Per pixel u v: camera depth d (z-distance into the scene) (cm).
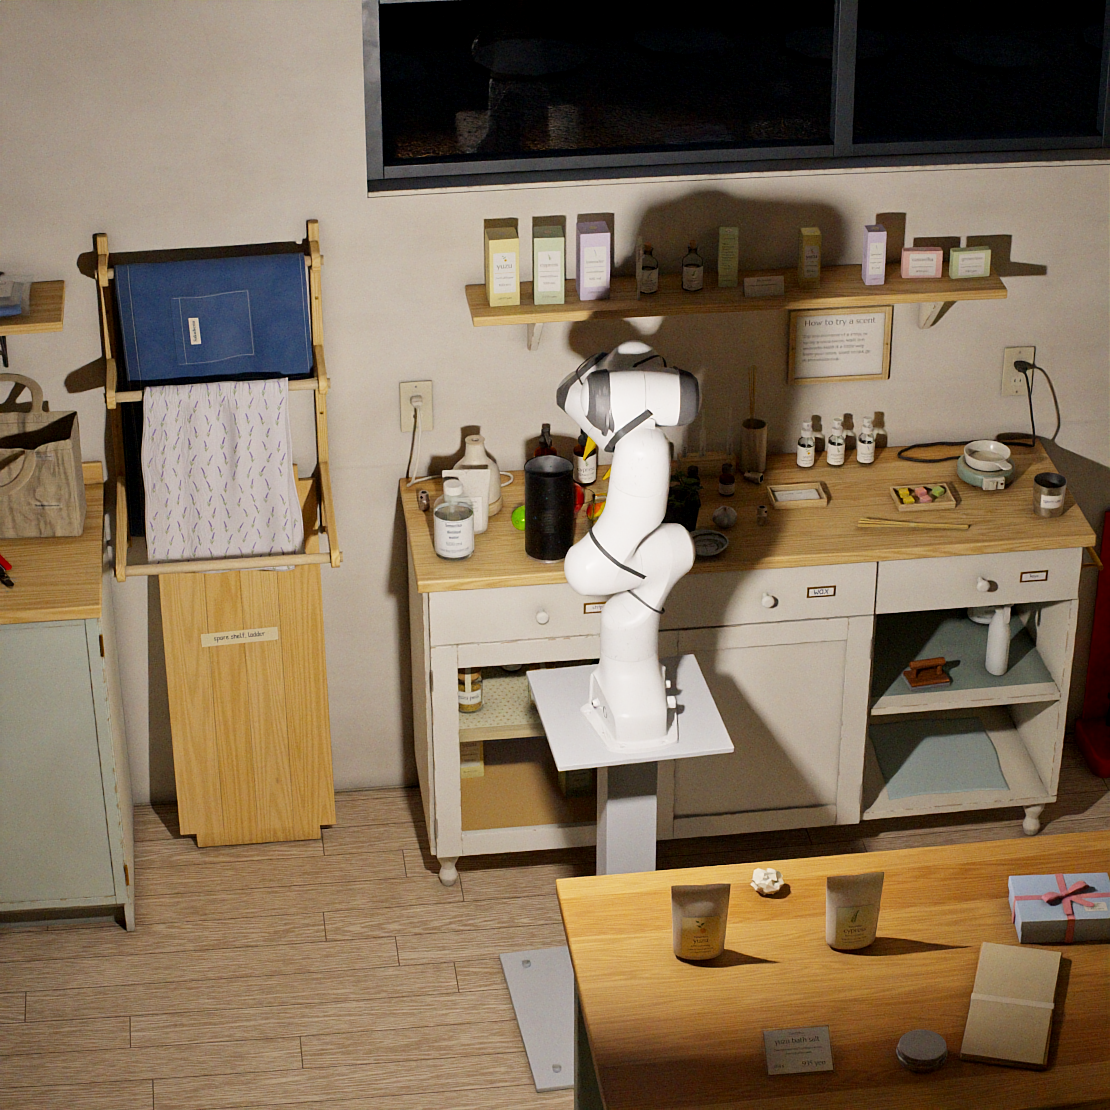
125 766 609.9
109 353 574.1
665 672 543.5
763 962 458.5
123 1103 543.3
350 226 569.9
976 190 584.5
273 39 547.1
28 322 548.8
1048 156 585.9
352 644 620.4
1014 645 618.5
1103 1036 440.1
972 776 622.0
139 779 630.9
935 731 638.2
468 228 573.7
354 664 623.1
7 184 554.6
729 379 599.6
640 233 579.4
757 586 574.4
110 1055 556.3
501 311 568.1
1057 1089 428.9
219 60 547.7
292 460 595.3
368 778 639.1
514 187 570.5
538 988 574.7
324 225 568.9
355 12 546.6
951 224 587.8
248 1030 564.0
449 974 580.7
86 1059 555.0
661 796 598.0
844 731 595.9
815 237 572.7
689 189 575.8
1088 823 627.0
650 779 535.5
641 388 496.2
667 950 461.5
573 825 599.5
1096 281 599.3
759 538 576.9
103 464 589.5
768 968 457.1
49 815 572.6
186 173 559.0
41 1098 544.1
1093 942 461.9
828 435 609.8
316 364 573.2
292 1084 549.3
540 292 569.7
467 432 597.6
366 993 575.0
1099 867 480.6
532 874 611.7
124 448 582.2
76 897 584.0
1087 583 638.8
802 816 605.9
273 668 607.8
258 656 606.4
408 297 579.7
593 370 520.5
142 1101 544.0
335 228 569.6
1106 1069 432.8
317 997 573.7
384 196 567.9
